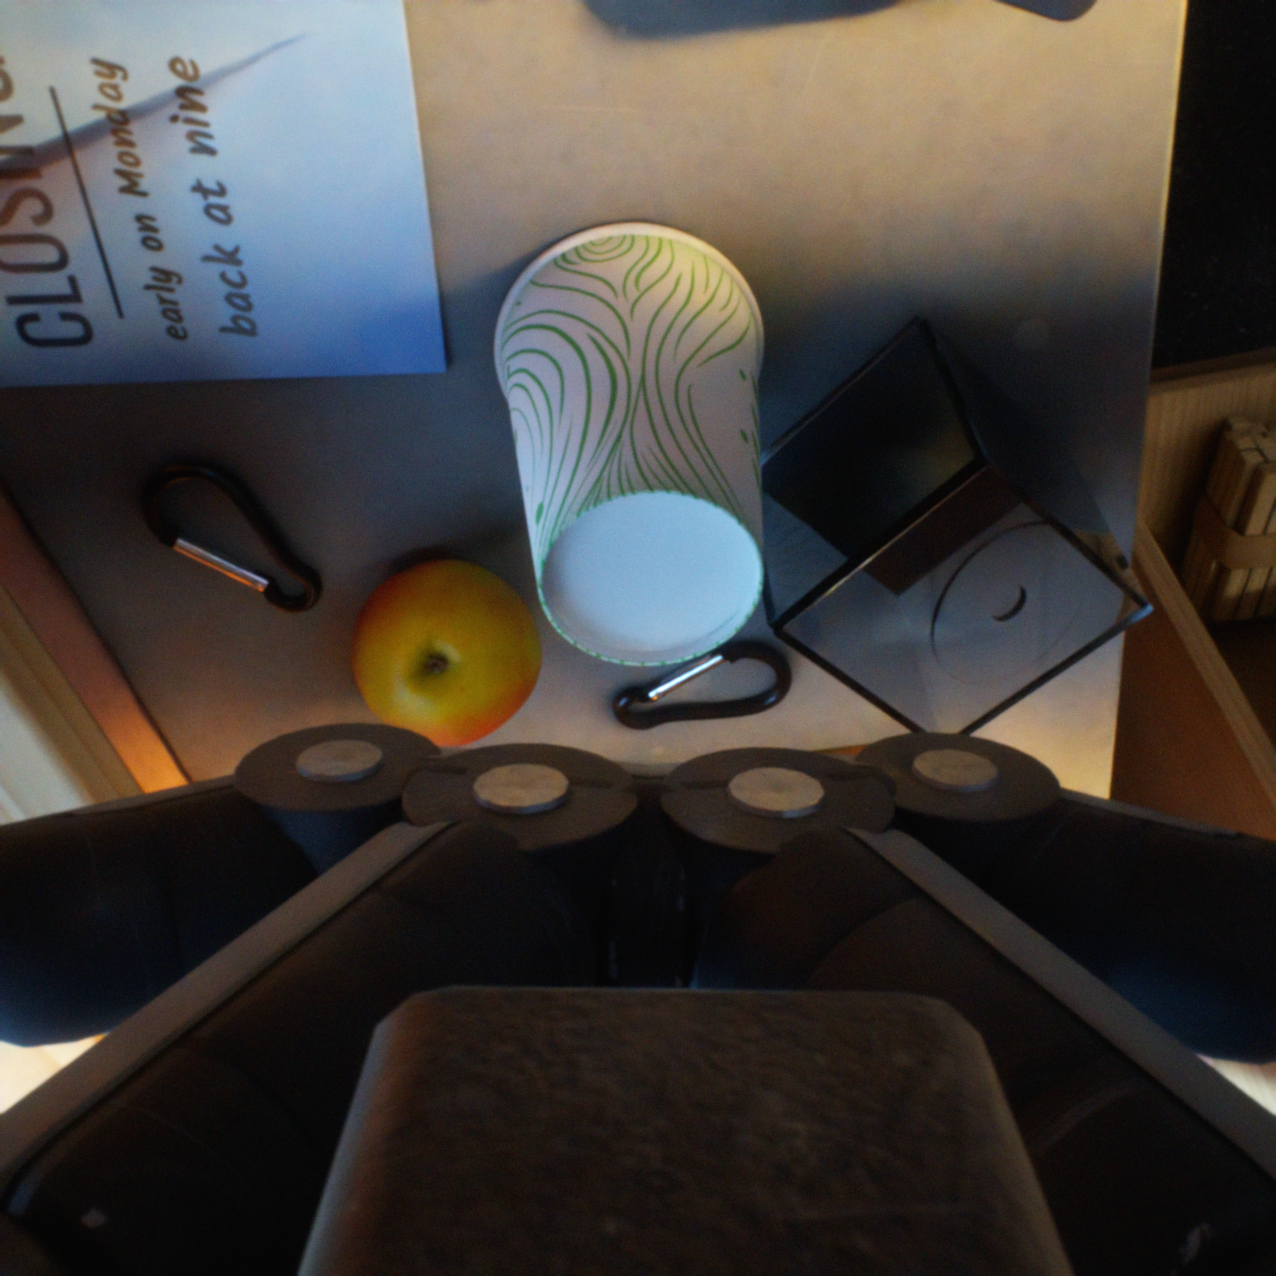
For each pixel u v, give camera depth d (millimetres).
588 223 355
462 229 354
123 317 362
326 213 345
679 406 304
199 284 357
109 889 87
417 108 331
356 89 324
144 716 475
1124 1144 61
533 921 83
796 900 82
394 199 344
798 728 495
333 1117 65
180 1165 59
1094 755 515
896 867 84
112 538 417
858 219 358
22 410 383
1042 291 376
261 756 101
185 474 395
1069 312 381
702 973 87
